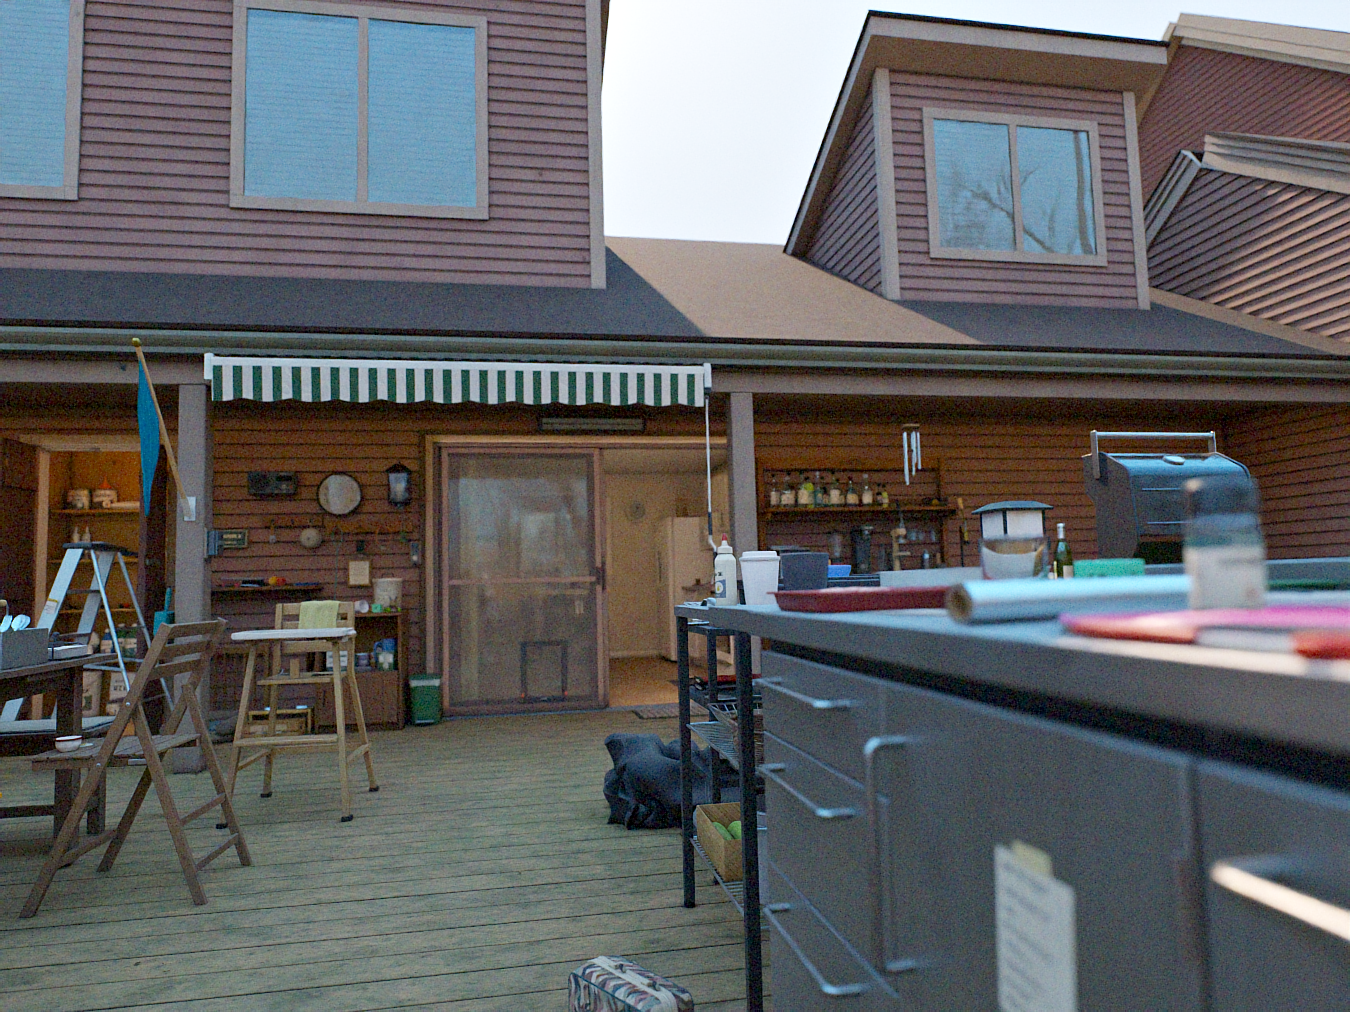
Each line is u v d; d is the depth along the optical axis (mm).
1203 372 5789
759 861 1963
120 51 5928
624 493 11285
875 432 7051
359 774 4428
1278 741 458
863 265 7300
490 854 3039
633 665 10019
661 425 6734
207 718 4694
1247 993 455
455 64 6353
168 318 4732
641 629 11178
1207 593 574
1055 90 7277
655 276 7050
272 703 3922
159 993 2029
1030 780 648
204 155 5973
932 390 5531
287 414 6209
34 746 3187
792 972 1219
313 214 6076
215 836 3348
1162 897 516
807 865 1151
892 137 6955
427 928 2386
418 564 6309
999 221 7074
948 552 6966
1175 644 504
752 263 8081
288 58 6135
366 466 6302
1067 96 7288
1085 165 7271
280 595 6119
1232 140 7435
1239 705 447
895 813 881
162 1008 1956
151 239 5863
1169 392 5853
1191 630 494
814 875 1124
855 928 989
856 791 982
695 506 11445
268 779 3965
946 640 752
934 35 6820
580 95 6510
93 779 2581
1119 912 553
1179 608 719
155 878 2864
